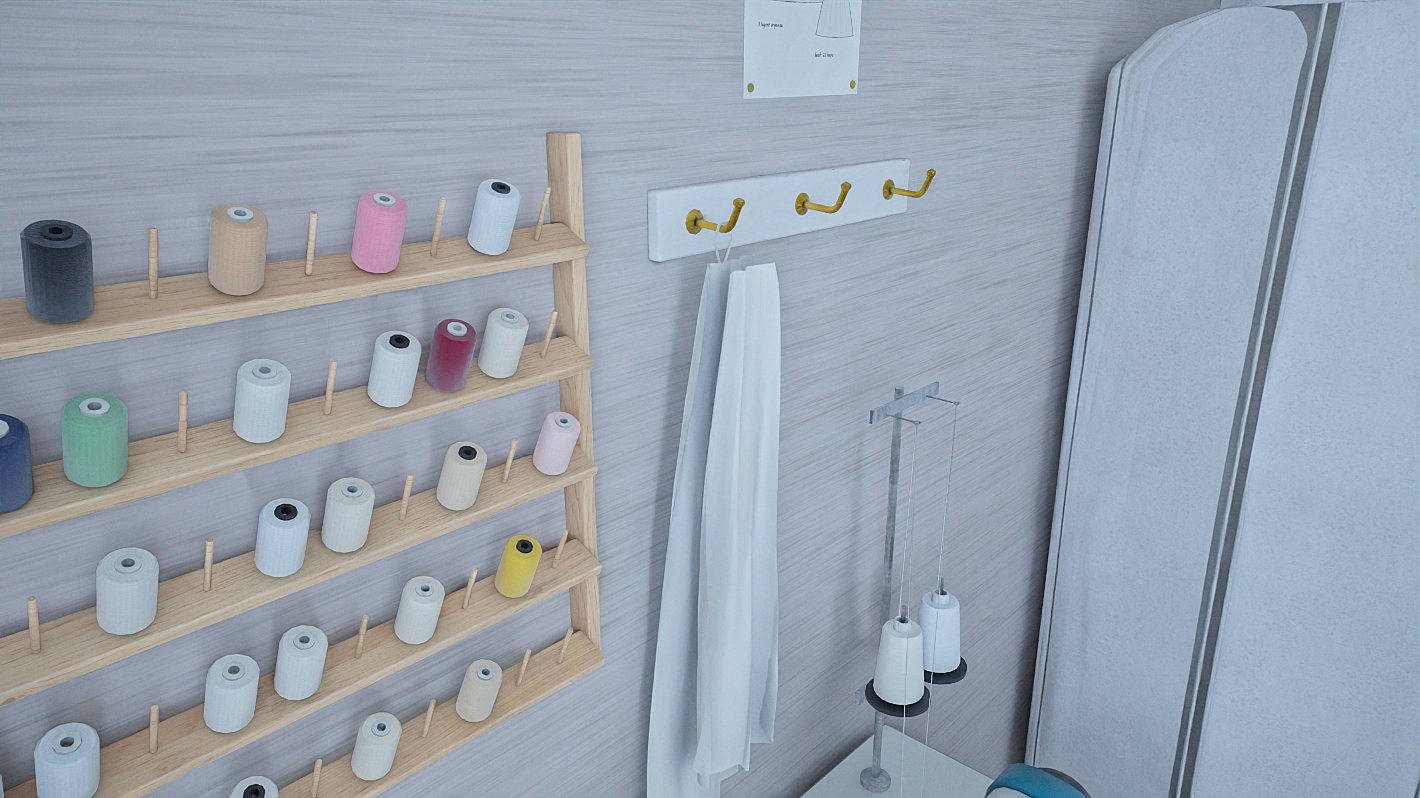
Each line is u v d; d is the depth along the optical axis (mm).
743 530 1062
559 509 979
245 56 674
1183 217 1530
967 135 1412
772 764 1389
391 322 797
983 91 1418
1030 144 1563
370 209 693
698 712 1122
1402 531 1441
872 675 1557
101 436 594
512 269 810
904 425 1461
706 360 1002
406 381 746
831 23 1129
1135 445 1664
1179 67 1492
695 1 967
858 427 1366
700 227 1009
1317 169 1376
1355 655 1524
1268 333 1699
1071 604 1835
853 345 1311
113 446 604
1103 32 1669
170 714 735
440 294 825
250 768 792
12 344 565
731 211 1046
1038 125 1569
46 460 639
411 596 795
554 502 972
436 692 914
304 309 742
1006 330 1647
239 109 678
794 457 1265
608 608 1064
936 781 1439
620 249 964
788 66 1089
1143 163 1563
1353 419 1432
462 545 899
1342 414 1437
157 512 696
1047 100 1573
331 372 710
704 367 1004
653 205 969
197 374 695
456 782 957
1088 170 1750
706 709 1100
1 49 579
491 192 766
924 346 1454
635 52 925
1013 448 1774
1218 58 1446
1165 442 1618
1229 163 1460
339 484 737
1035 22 1487
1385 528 1453
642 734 1156
